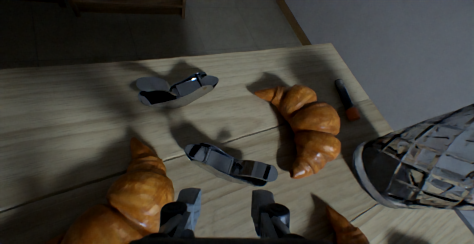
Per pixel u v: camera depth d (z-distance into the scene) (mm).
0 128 184
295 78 328
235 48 1532
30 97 201
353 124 320
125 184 154
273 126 272
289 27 1867
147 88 186
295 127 251
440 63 1054
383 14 1220
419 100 1156
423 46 1095
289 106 253
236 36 1595
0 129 184
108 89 226
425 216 281
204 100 257
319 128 234
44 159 183
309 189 246
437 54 1056
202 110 250
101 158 195
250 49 1577
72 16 1229
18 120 190
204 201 204
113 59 1183
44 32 1135
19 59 1036
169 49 1338
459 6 968
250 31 1674
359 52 1384
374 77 1333
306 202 237
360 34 1354
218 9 1672
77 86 218
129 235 138
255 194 121
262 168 187
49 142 189
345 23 1428
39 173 177
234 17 1690
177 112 239
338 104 331
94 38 1208
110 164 195
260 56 326
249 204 217
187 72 269
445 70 1044
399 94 1232
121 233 136
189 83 231
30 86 205
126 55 1221
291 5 1833
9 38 1068
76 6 1206
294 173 227
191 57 282
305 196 240
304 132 242
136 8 1353
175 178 206
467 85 994
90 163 191
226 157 207
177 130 229
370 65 1339
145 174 161
